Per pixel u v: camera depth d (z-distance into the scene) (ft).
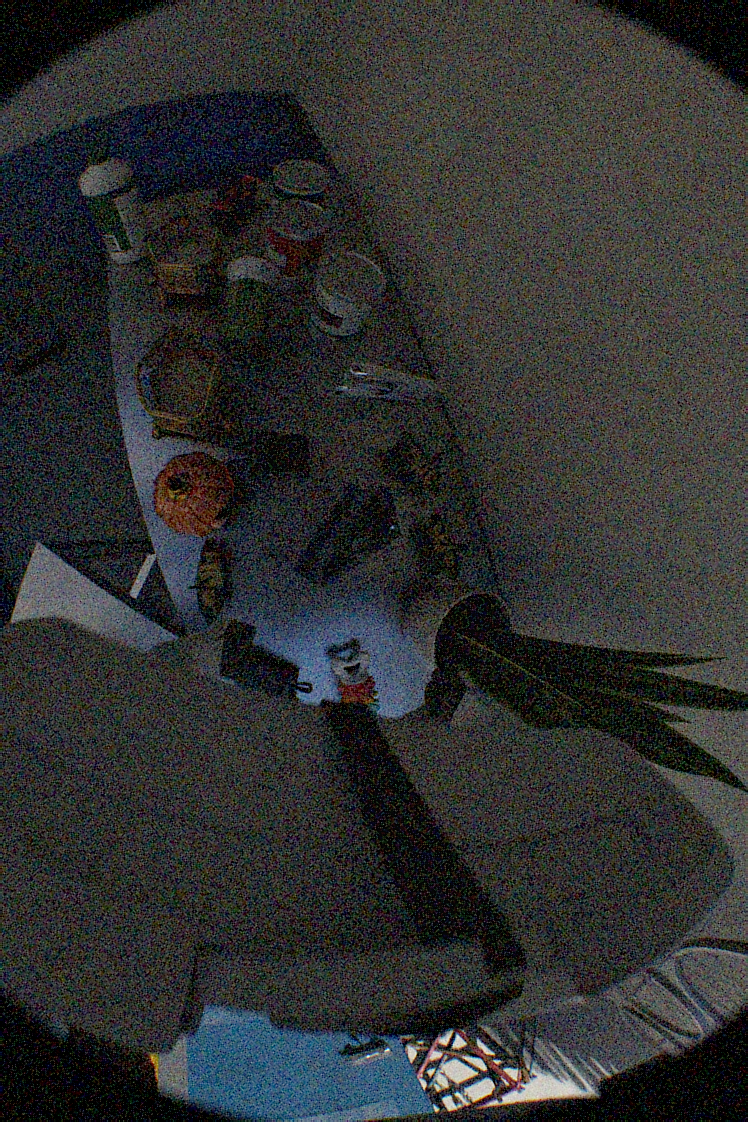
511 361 1.244
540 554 1.556
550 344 1.024
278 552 1.512
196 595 1.378
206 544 1.299
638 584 1.044
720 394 0.540
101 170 0.472
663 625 0.962
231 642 0.324
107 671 0.169
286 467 1.432
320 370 1.542
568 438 1.150
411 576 1.758
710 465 0.650
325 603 1.600
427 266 1.386
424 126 0.769
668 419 0.732
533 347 1.103
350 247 1.551
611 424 0.942
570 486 1.234
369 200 1.447
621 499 1.017
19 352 2.282
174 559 1.337
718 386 0.536
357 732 0.206
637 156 0.316
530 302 0.999
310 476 1.552
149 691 0.174
